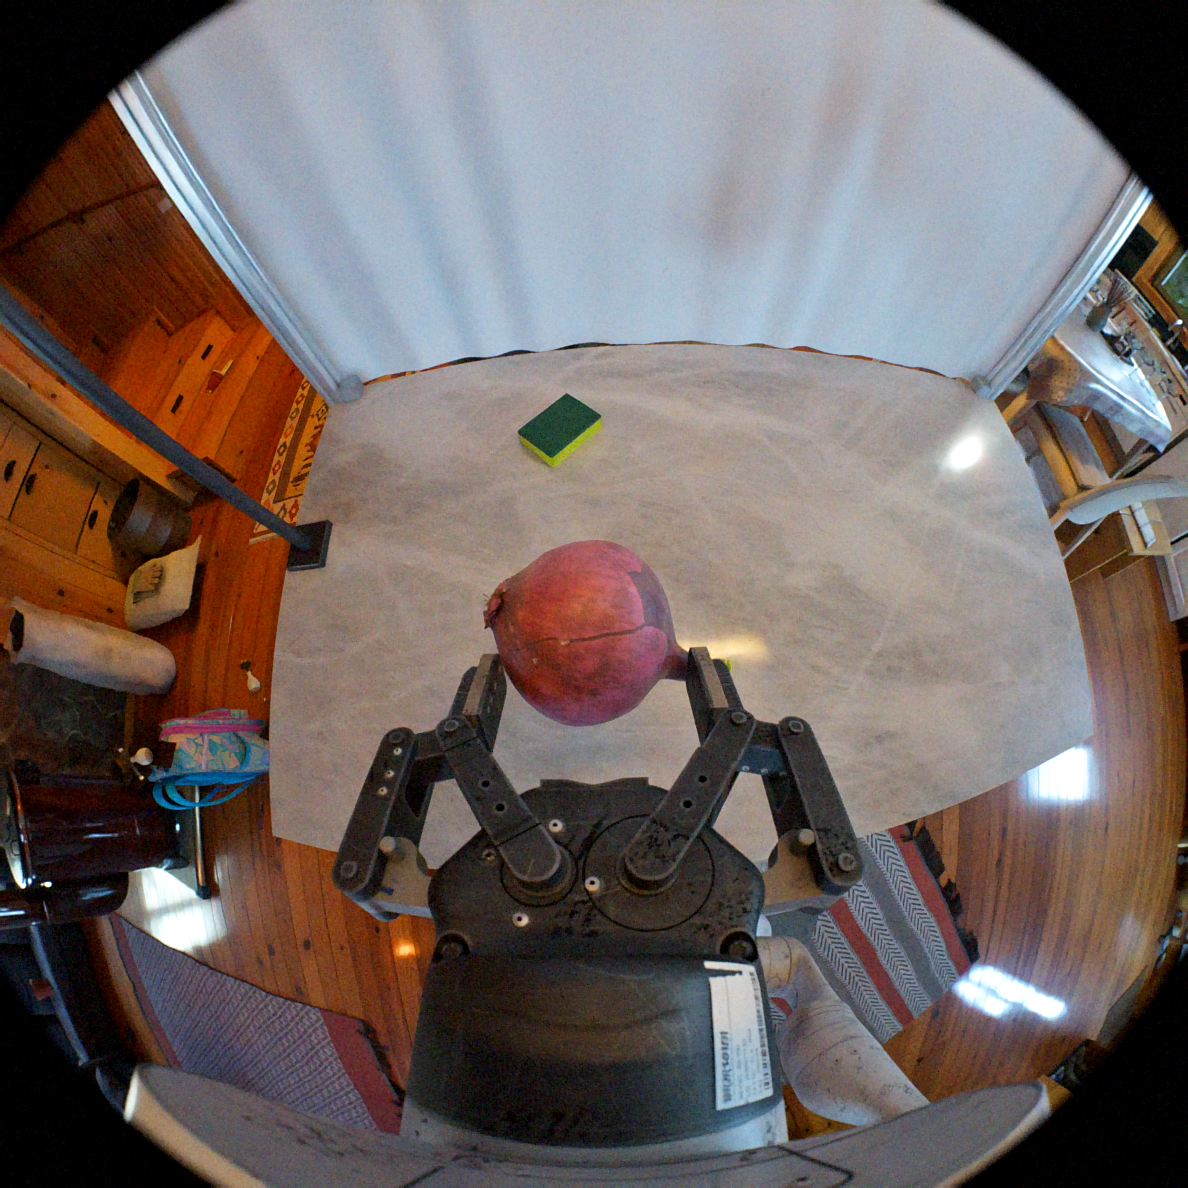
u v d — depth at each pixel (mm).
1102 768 779
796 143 205
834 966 784
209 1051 614
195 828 974
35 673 638
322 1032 758
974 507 400
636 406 465
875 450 431
